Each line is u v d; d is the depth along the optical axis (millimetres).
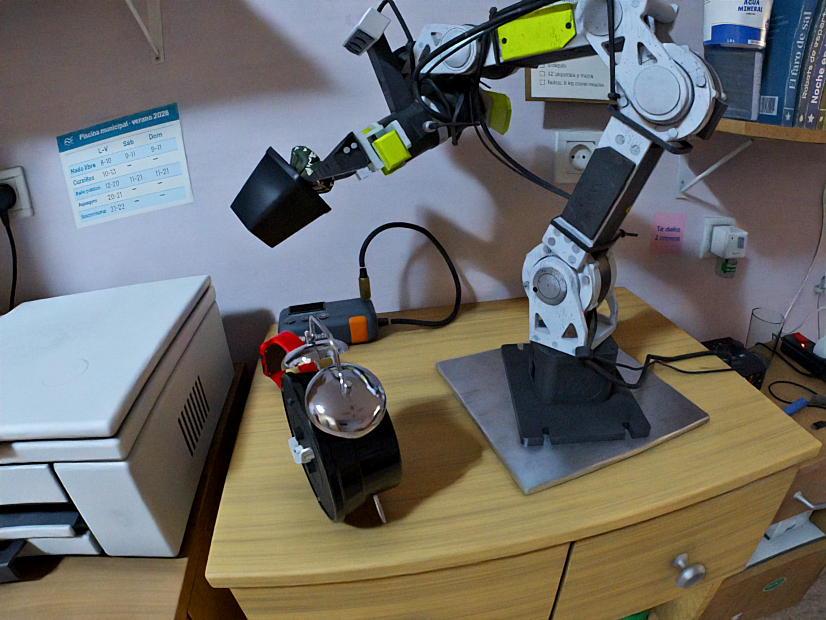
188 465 443
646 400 463
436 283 735
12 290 590
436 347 614
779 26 485
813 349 748
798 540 726
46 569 347
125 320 475
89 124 547
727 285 830
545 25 338
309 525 353
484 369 543
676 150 308
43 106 520
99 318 485
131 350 408
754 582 696
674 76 276
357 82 596
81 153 560
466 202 689
